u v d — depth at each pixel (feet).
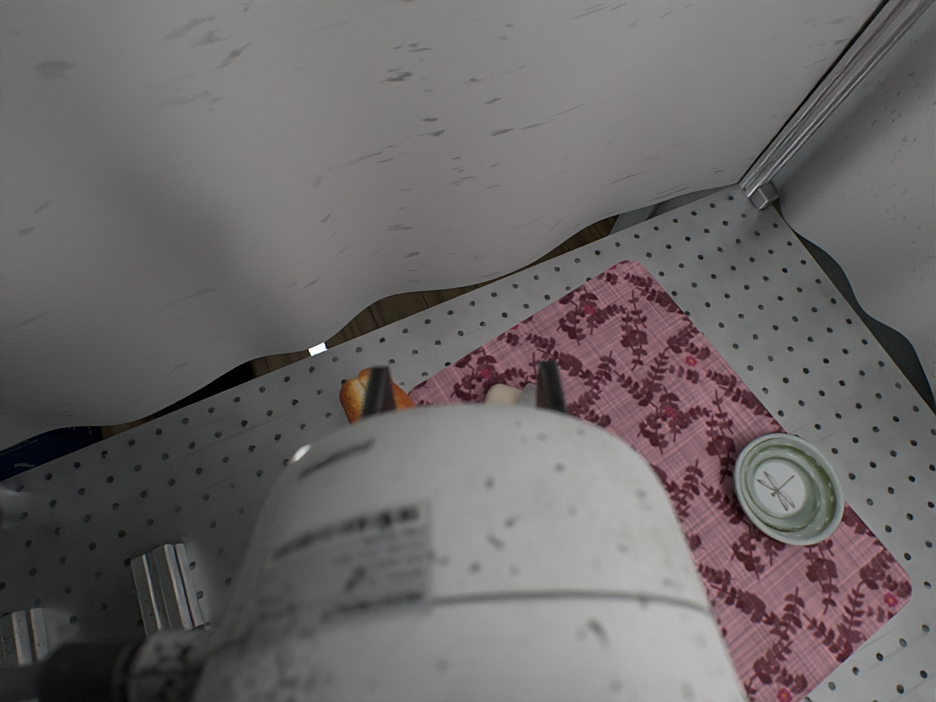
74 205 0.876
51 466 1.533
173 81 0.731
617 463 0.261
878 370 1.683
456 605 0.187
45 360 1.140
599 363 1.670
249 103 0.832
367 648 0.179
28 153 0.764
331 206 1.180
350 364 1.660
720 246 1.837
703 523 1.503
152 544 1.463
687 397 1.635
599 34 0.968
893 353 2.206
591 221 1.835
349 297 1.587
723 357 1.690
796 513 1.489
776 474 1.527
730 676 0.204
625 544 0.221
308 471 0.263
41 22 0.608
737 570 1.460
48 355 1.130
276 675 0.182
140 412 1.550
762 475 1.526
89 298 1.057
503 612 0.185
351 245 1.365
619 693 0.169
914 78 1.360
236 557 1.455
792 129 1.638
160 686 0.235
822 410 1.633
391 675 0.170
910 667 1.389
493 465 0.238
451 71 0.943
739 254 1.827
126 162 0.825
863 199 1.609
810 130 1.621
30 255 0.900
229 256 1.116
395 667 0.172
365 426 0.277
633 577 0.209
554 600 0.191
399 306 4.254
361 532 0.217
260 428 1.583
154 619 1.310
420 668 0.171
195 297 1.243
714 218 1.877
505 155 1.191
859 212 1.648
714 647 0.208
